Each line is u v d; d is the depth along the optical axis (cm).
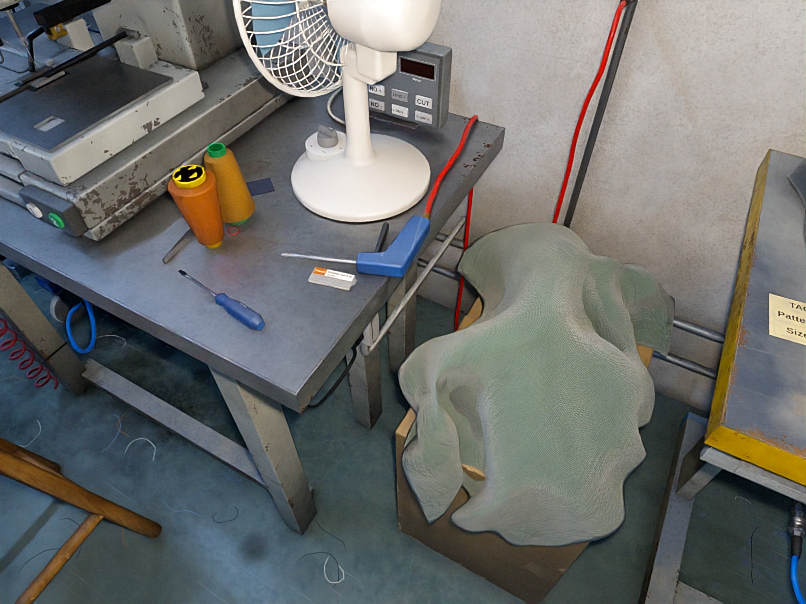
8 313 119.1
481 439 78.1
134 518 113.1
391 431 137.7
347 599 112.3
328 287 67.2
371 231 74.1
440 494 81.4
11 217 76.7
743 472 58.2
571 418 69.1
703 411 140.7
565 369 68.6
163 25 83.7
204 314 64.5
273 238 73.3
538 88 104.5
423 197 78.9
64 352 136.2
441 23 105.3
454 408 78.6
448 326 160.1
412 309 131.2
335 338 62.0
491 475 74.0
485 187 127.1
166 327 63.2
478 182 127.1
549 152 112.6
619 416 70.6
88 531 103.8
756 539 119.4
